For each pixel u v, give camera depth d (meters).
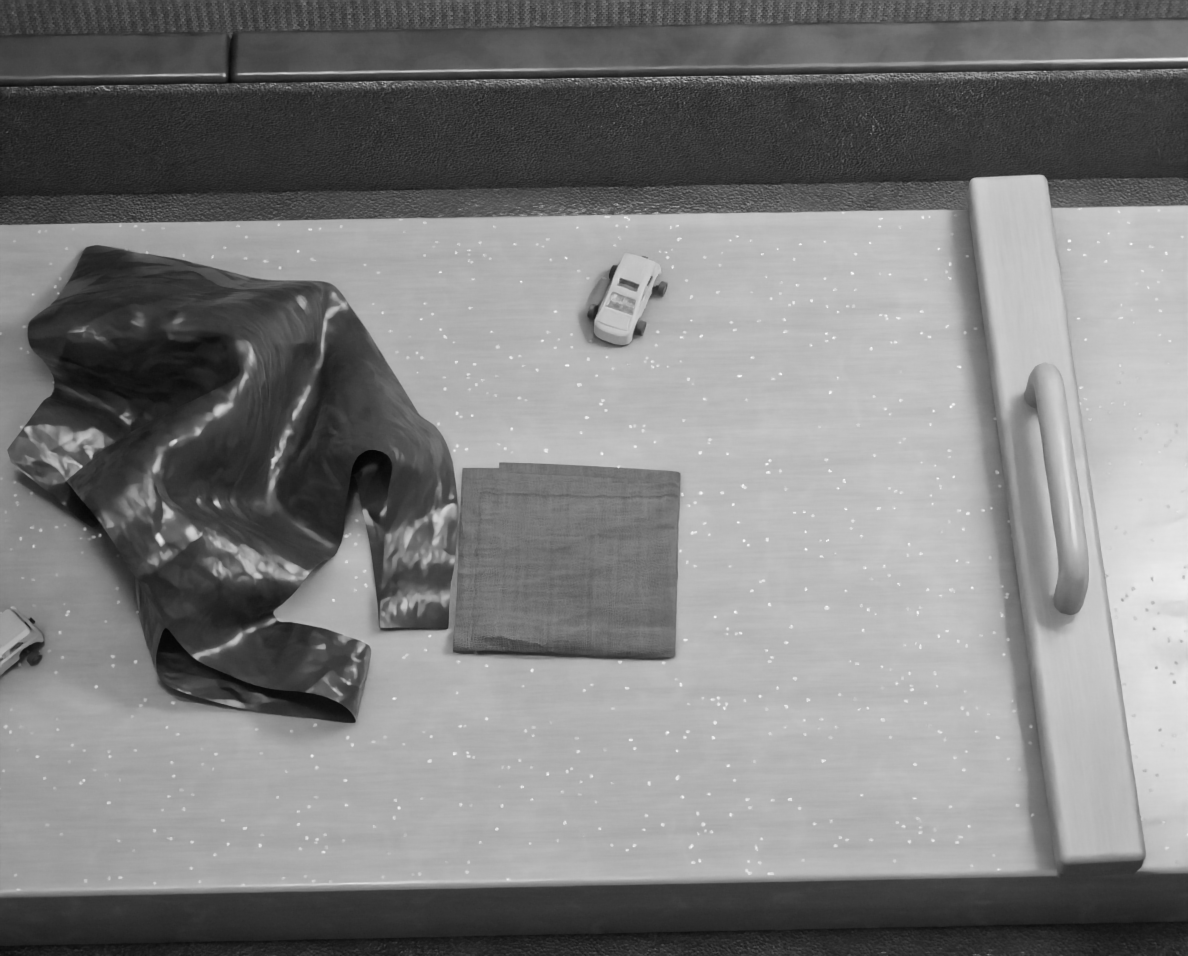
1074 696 2.041
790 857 2.022
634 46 2.255
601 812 2.034
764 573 2.113
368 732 2.058
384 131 2.282
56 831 2.025
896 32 2.263
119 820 2.029
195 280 2.167
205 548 2.047
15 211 2.329
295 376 2.158
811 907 2.051
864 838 2.028
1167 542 2.126
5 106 2.247
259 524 2.110
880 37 2.261
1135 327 2.202
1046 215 2.207
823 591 2.107
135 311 2.117
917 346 2.193
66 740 2.053
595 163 2.320
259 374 2.092
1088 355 2.191
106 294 2.139
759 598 2.104
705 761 2.051
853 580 2.111
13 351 2.184
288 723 2.060
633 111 2.270
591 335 2.194
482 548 2.114
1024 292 2.178
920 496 2.140
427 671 2.078
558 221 2.236
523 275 2.216
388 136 2.287
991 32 2.264
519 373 2.180
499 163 2.317
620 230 2.233
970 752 2.056
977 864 2.021
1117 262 2.225
